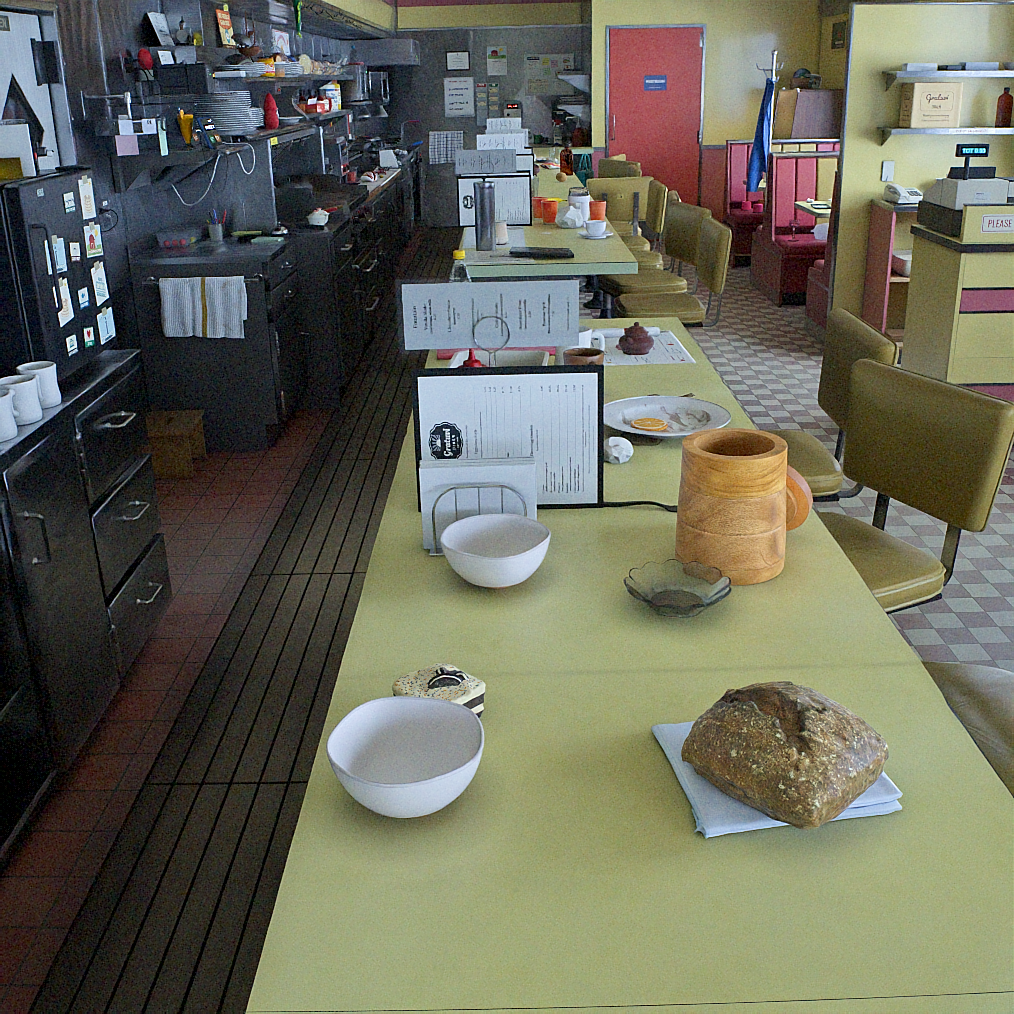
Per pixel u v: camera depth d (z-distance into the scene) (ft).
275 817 8.200
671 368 8.313
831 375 9.328
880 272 20.047
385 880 3.062
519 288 5.703
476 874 3.077
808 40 33.579
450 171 40.223
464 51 38.628
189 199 17.157
